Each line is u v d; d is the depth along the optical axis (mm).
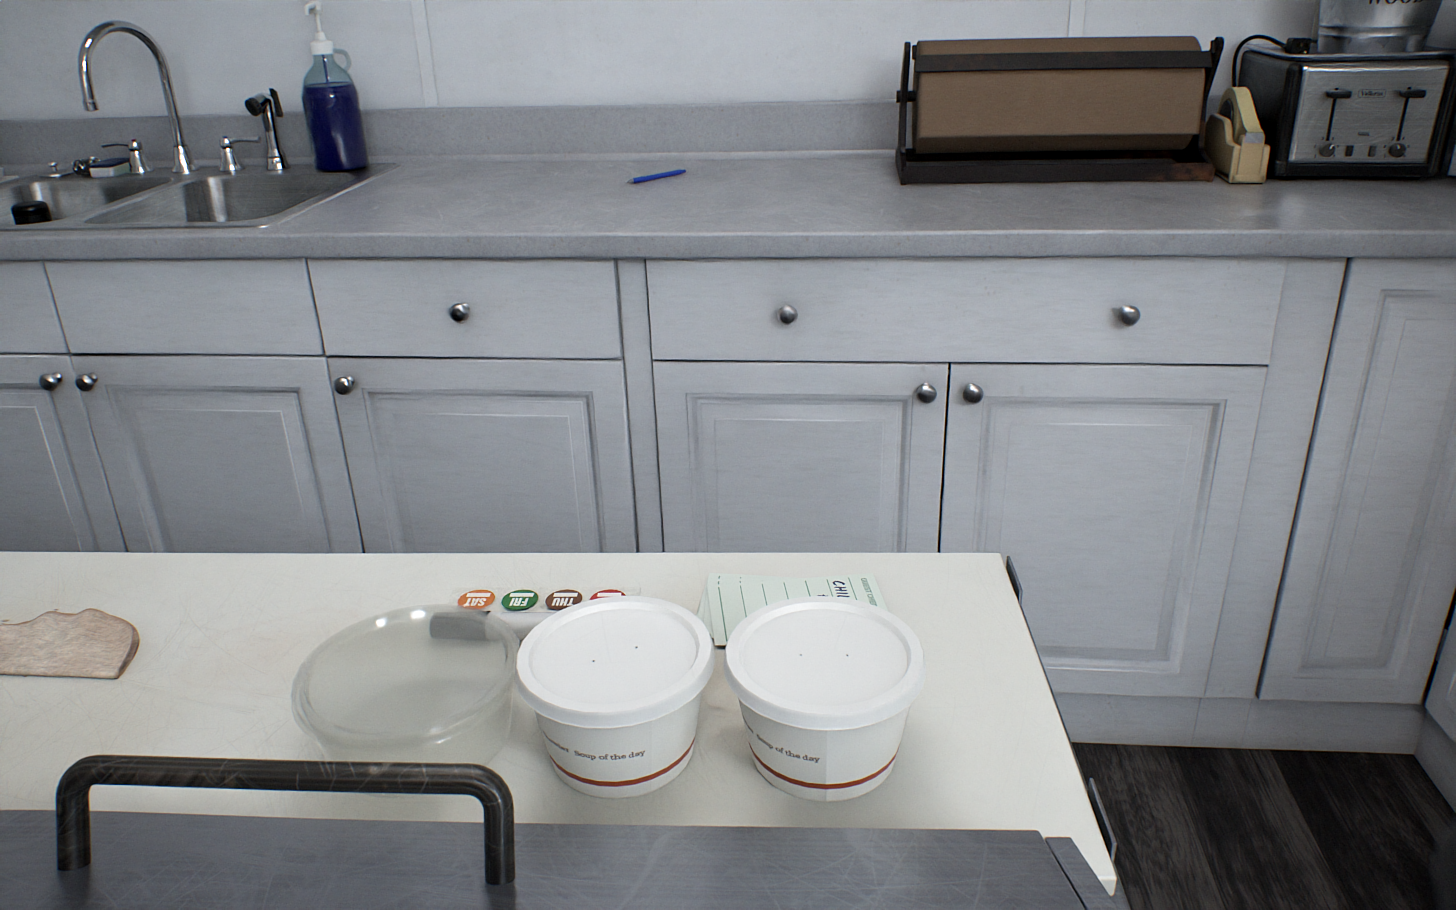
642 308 1607
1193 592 1687
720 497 1713
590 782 537
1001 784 543
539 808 538
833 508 1698
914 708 600
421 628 689
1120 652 1754
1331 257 1463
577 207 1697
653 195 1766
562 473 1727
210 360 1714
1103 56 1701
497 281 1603
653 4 1992
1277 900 1527
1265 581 1678
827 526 1712
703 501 1731
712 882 414
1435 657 1689
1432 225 1426
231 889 408
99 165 2092
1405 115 1646
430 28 2055
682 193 1774
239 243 1600
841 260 1530
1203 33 1906
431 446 1734
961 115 1743
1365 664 1715
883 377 1596
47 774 569
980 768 555
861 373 1598
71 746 589
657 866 429
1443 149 1656
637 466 1719
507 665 649
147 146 2194
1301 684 1734
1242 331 1508
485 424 1706
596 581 734
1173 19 1902
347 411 1724
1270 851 1611
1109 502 1639
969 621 677
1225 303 1494
